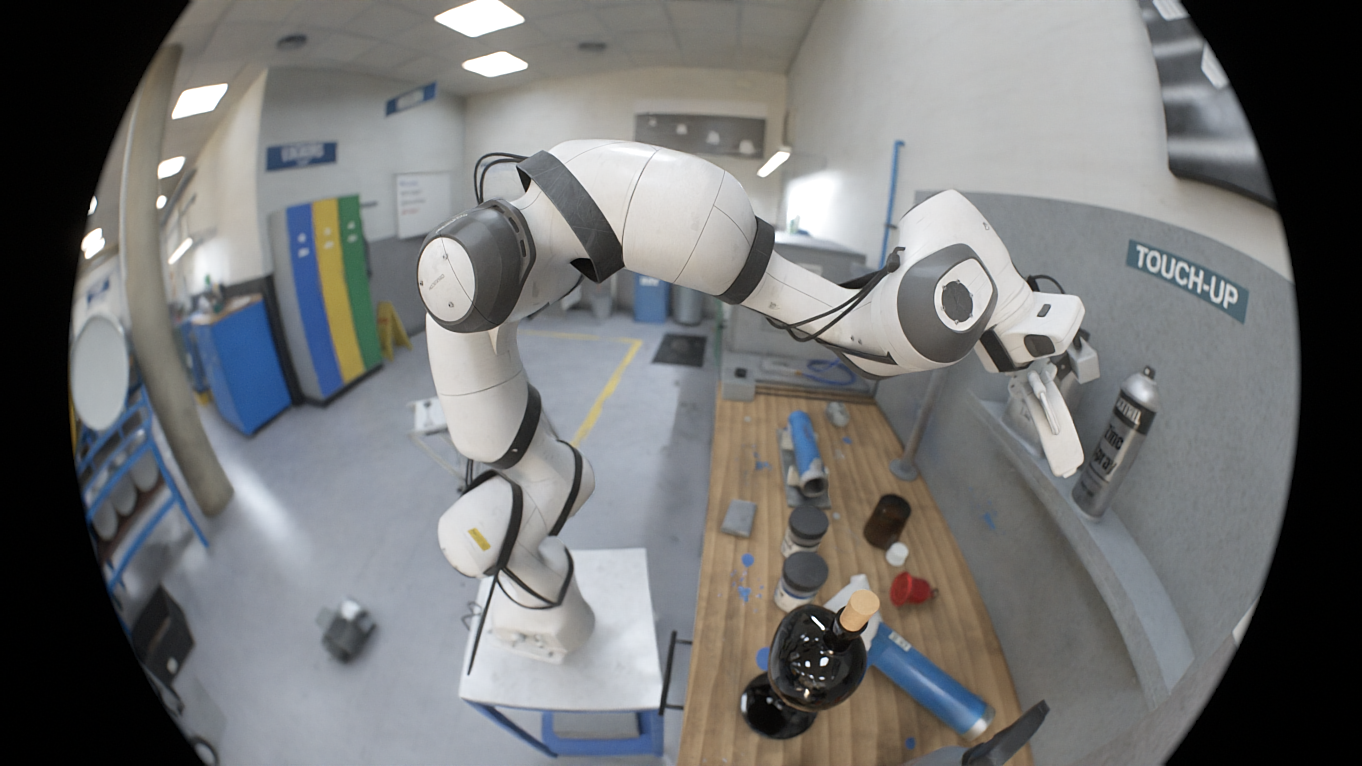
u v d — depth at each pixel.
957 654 0.411
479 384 0.359
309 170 1.949
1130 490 0.233
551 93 3.868
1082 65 0.216
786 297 0.364
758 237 0.308
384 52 1.854
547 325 4.439
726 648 0.482
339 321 2.444
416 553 1.425
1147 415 0.190
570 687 0.495
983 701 0.313
